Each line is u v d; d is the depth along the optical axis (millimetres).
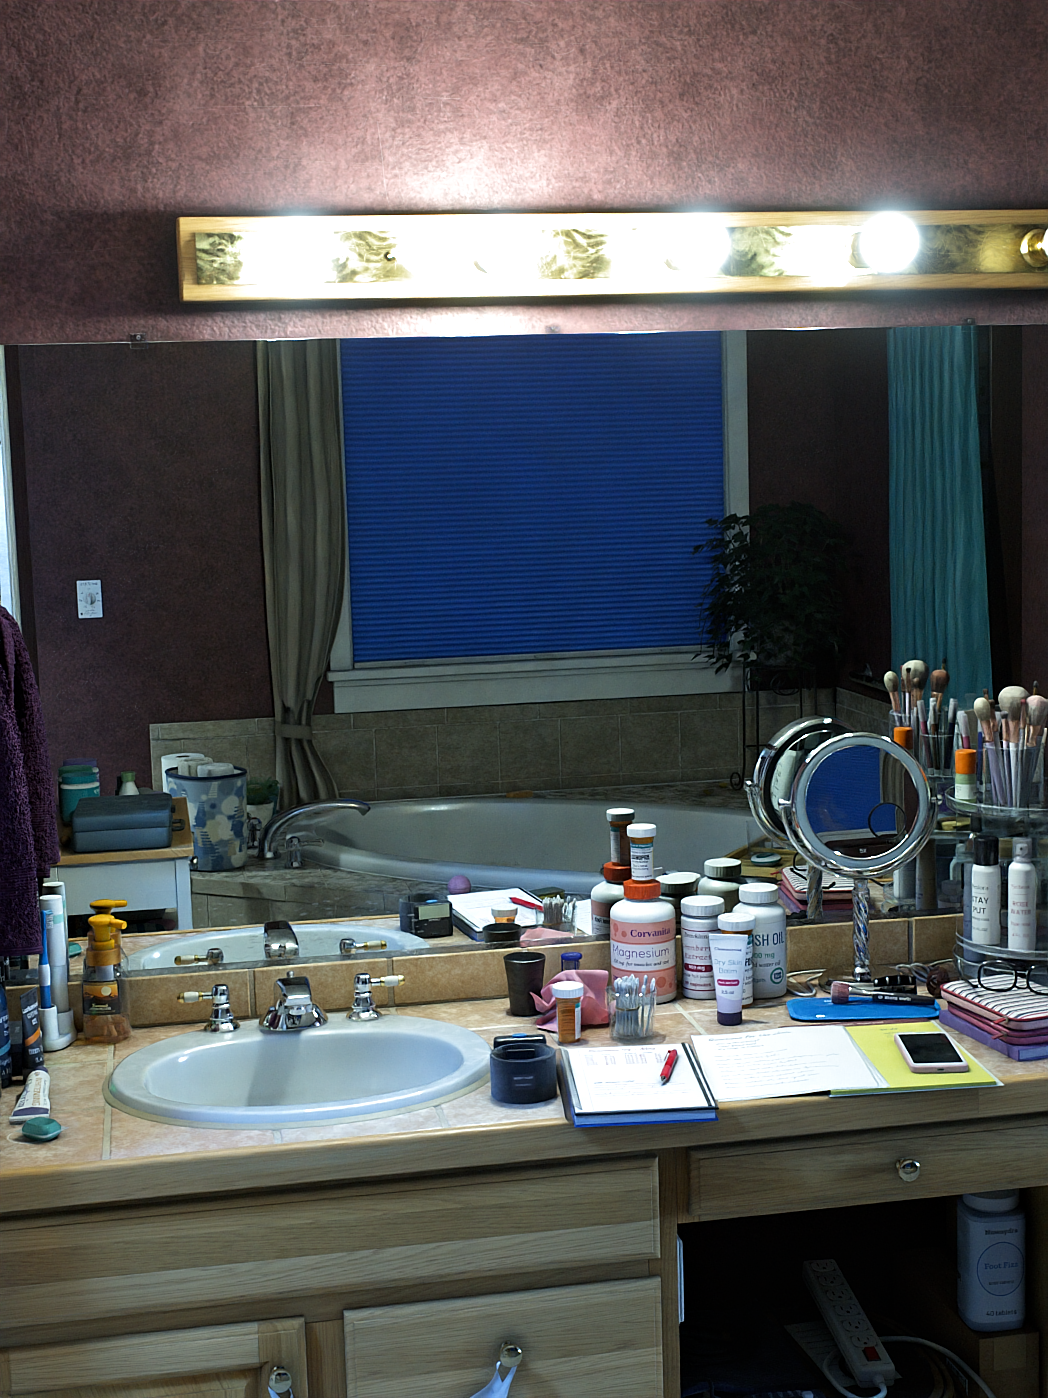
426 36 2893
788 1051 2742
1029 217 3043
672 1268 2592
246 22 2844
